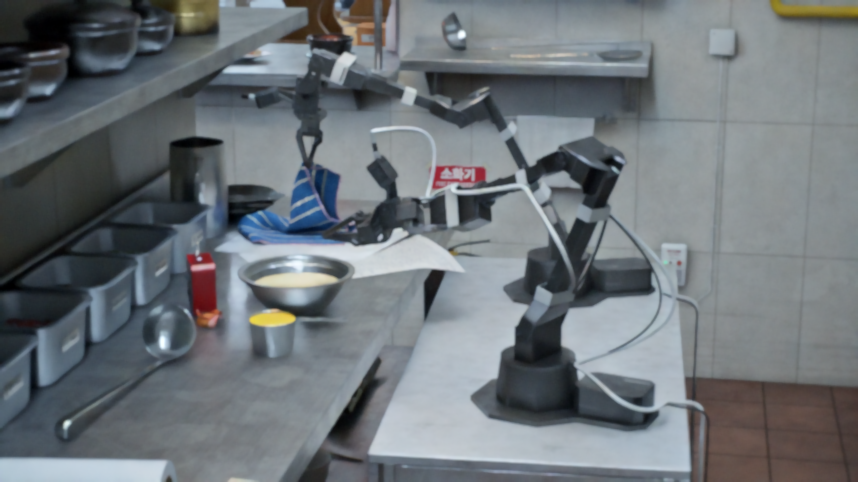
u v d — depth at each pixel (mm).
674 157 4472
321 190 2989
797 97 4361
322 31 6399
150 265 2581
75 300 2331
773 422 4292
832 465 4007
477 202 2436
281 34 3021
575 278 2311
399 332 4780
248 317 2539
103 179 2850
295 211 2989
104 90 2239
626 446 2297
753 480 3918
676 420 2396
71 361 2285
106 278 2526
